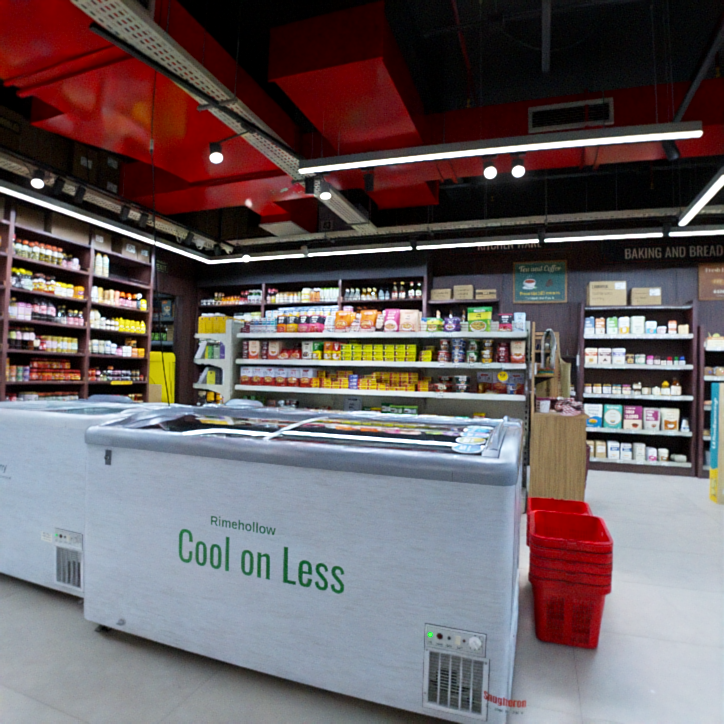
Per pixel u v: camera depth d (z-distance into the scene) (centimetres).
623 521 355.0
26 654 166.1
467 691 146.6
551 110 367.6
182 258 726.7
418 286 674.5
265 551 156.5
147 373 609.4
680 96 337.1
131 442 176.2
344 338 466.6
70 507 204.7
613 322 555.8
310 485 151.8
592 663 172.8
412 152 332.1
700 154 374.9
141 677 158.2
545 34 219.3
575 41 360.4
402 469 141.2
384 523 143.2
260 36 367.5
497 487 132.6
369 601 143.9
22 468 216.1
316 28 302.7
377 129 380.2
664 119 340.5
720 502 403.6
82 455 203.0
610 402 587.0
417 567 139.4
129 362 619.9
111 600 178.5
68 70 292.4
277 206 532.9
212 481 164.3
